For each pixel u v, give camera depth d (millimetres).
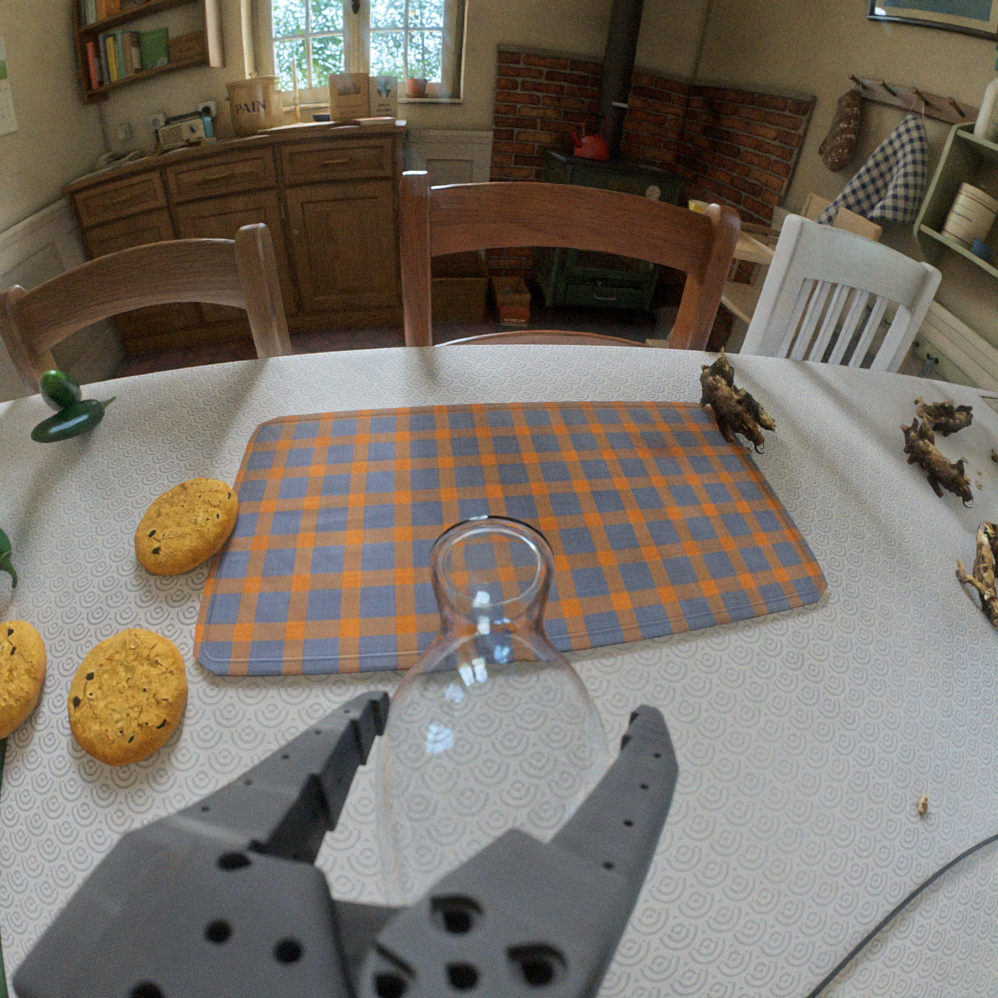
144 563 236
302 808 67
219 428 336
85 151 1205
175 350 1833
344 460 316
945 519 334
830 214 980
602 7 1328
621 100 1493
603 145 1500
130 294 388
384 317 1968
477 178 1917
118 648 196
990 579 262
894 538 311
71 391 293
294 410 356
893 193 793
